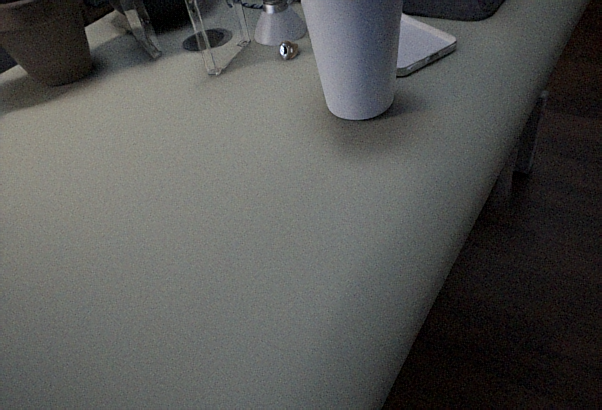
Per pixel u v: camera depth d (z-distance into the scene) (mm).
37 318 339
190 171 430
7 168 472
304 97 488
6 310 348
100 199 420
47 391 298
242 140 451
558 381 917
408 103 454
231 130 465
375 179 388
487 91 459
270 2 558
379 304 321
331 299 317
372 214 363
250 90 512
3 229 410
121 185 429
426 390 938
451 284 1095
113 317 330
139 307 332
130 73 576
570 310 1012
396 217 362
